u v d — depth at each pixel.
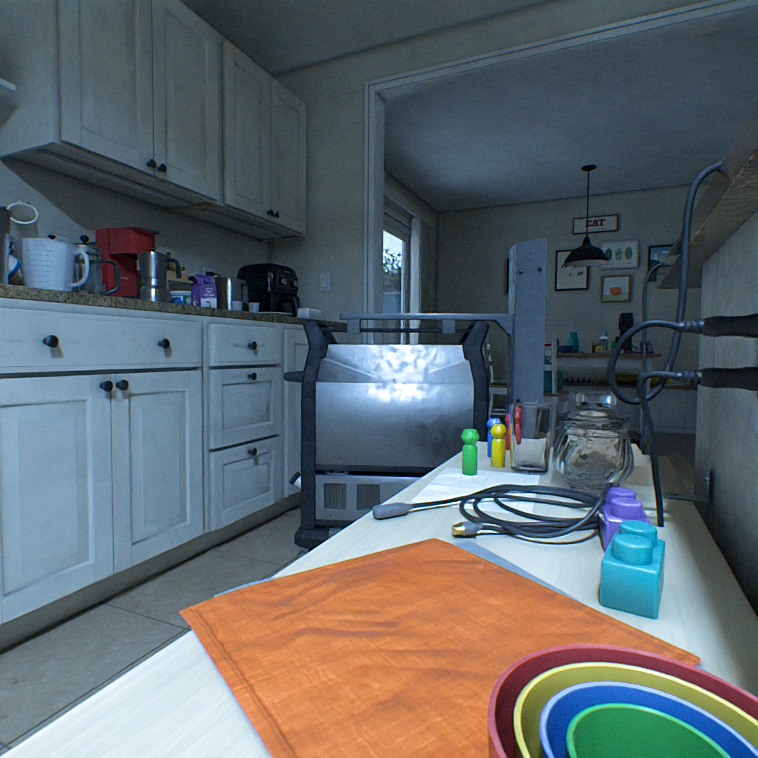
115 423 1.457
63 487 1.324
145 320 1.540
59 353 1.301
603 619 0.307
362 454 1.756
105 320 1.418
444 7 2.479
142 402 1.544
